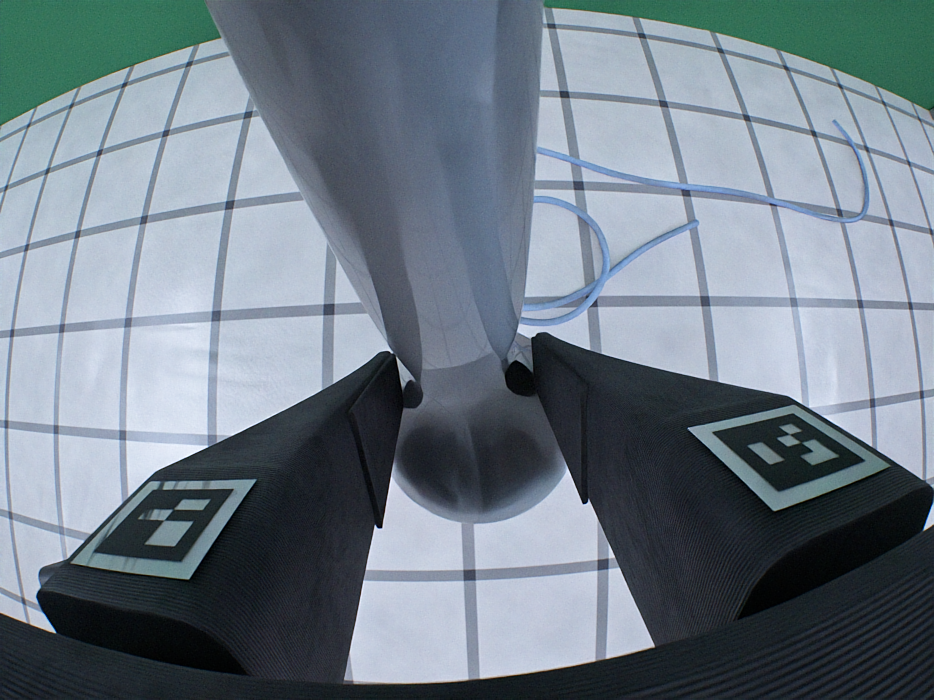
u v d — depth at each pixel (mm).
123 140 329
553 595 279
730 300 315
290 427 55
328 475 51
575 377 68
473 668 268
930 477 294
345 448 60
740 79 354
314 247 313
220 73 341
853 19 284
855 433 300
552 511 288
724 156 336
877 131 357
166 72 343
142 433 288
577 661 270
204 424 291
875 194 340
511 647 272
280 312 305
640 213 323
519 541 284
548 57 347
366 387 77
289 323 304
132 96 338
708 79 351
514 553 283
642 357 306
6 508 268
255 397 295
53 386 290
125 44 312
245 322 303
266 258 311
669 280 315
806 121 350
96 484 279
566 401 75
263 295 307
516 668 269
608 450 56
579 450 69
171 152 326
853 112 358
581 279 314
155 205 317
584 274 314
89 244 311
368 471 67
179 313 303
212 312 304
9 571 257
